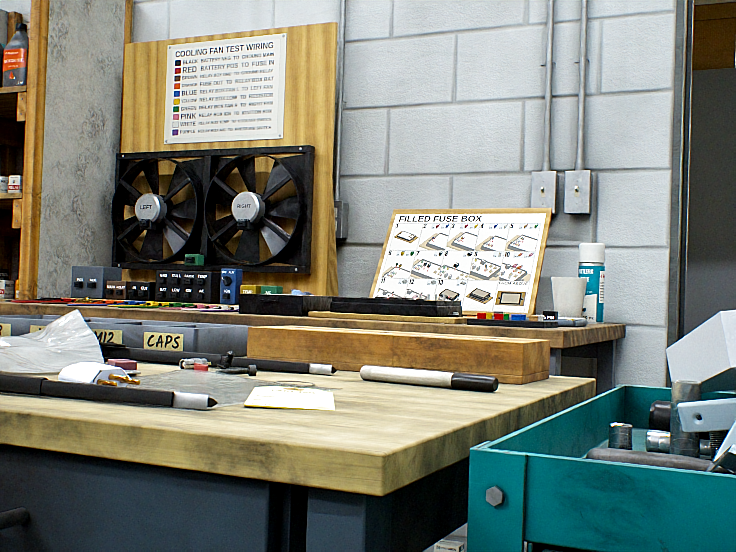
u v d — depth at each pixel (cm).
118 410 57.1
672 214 234.4
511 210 240.1
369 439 49.2
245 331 105.4
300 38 267.3
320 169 263.0
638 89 239.2
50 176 277.7
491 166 255.5
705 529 42.9
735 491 42.4
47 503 56.2
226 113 277.1
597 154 243.1
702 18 343.7
